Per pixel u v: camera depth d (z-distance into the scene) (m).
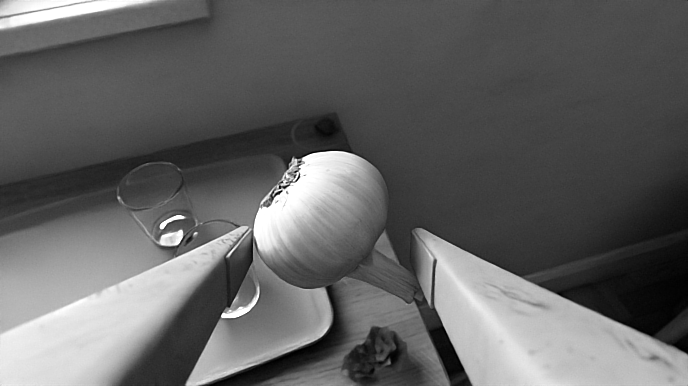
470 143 0.731
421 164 0.737
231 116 0.575
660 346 0.080
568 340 0.082
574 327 0.088
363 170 0.161
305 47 0.532
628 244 1.184
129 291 0.104
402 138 0.683
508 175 0.822
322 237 0.148
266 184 0.499
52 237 0.467
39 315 0.407
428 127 0.680
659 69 0.721
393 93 0.616
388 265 0.176
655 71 0.722
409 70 0.595
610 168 0.895
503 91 0.667
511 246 1.021
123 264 0.439
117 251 0.450
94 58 0.477
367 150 0.682
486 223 0.921
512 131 0.737
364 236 0.154
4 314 0.410
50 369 0.070
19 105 0.492
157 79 0.512
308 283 0.160
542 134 0.762
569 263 1.172
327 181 0.154
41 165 0.553
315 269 0.150
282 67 0.543
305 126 0.567
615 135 0.819
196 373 0.363
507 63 0.630
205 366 0.366
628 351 0.078
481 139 0.731
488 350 0.091
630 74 0.712
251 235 0.173
